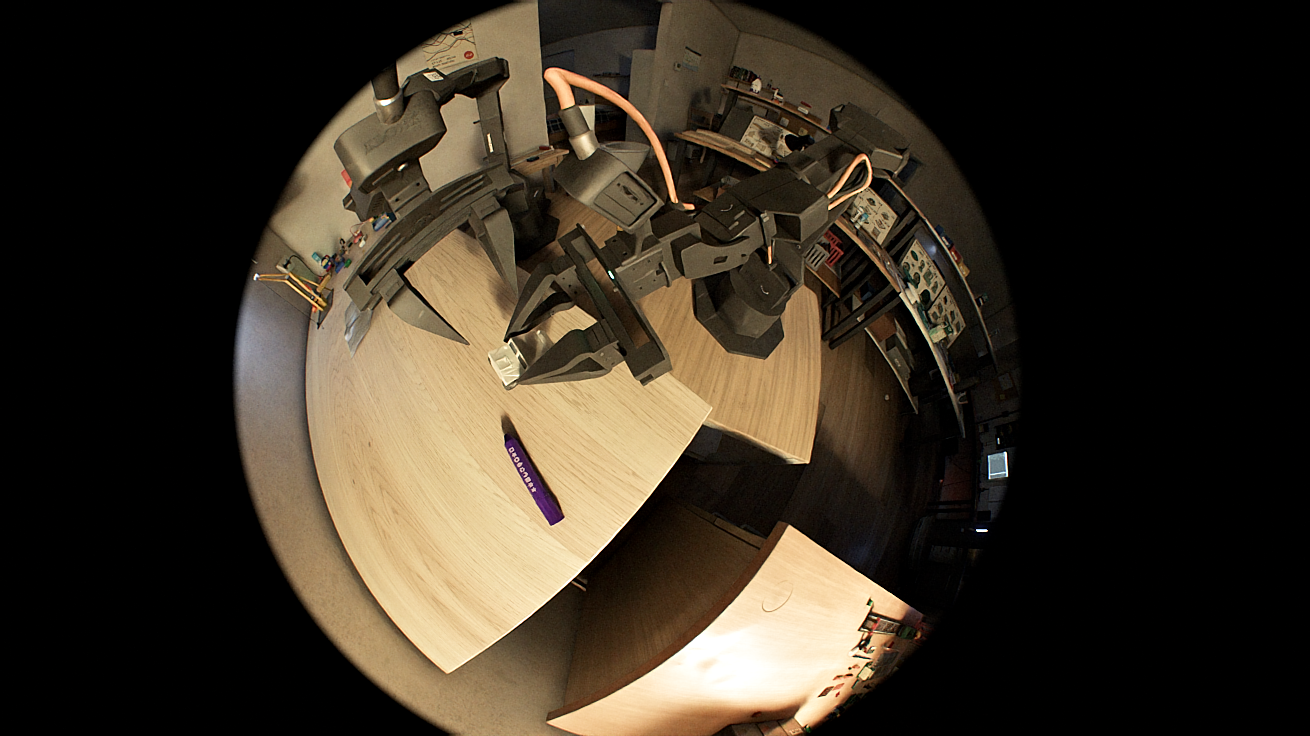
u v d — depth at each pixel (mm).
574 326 268
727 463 662
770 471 956
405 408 217
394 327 254
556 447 224
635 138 1839
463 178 87
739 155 702
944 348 504
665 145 1946
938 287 428
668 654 157
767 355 397
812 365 412
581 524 201
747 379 388
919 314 515
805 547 209
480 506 195
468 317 265
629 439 232
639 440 232
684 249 132
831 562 195
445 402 227
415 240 91
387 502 169
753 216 131
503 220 126
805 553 206
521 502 202
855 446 1015
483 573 166
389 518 162
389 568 129
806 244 237
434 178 668
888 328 931
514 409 233
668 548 506
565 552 189
